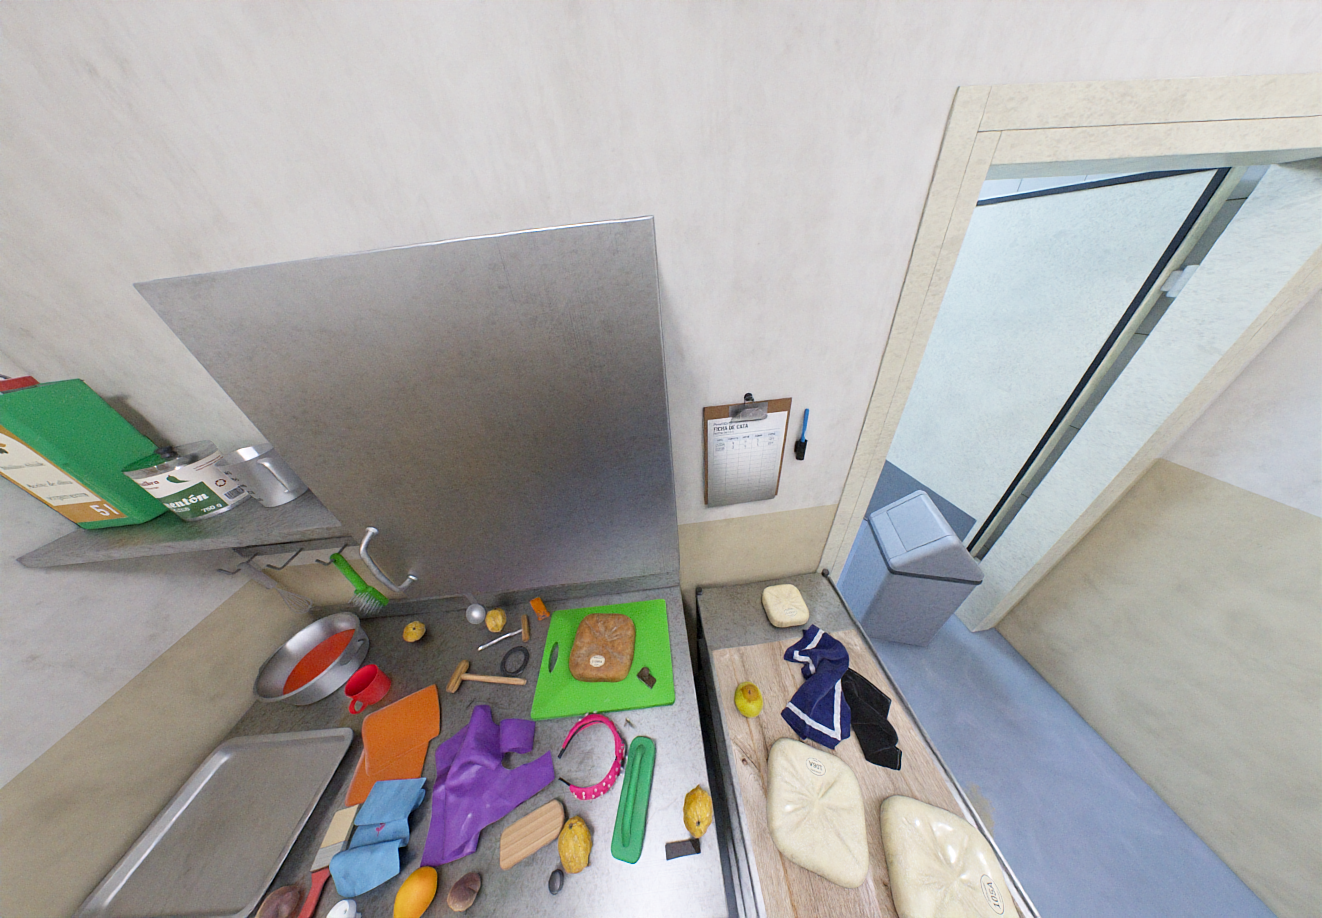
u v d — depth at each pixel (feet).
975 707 4.370
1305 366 2.402
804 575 3.661
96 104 1.321
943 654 5.011
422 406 1.315
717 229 1.821
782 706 2.586
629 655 2.730
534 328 1.188
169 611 2.382
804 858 1.751
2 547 1.753
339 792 2.223
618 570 2.009
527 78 1.420
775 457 2.728
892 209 1.823
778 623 3.105
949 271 2.019
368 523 1.642
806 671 2.729
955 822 1.785
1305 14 1.459
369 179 1.562
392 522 1.650
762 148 1.630
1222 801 2.987
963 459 5.135
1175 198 2.743
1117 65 1.528
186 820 2.123
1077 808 3.441
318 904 1.782
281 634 3.111
